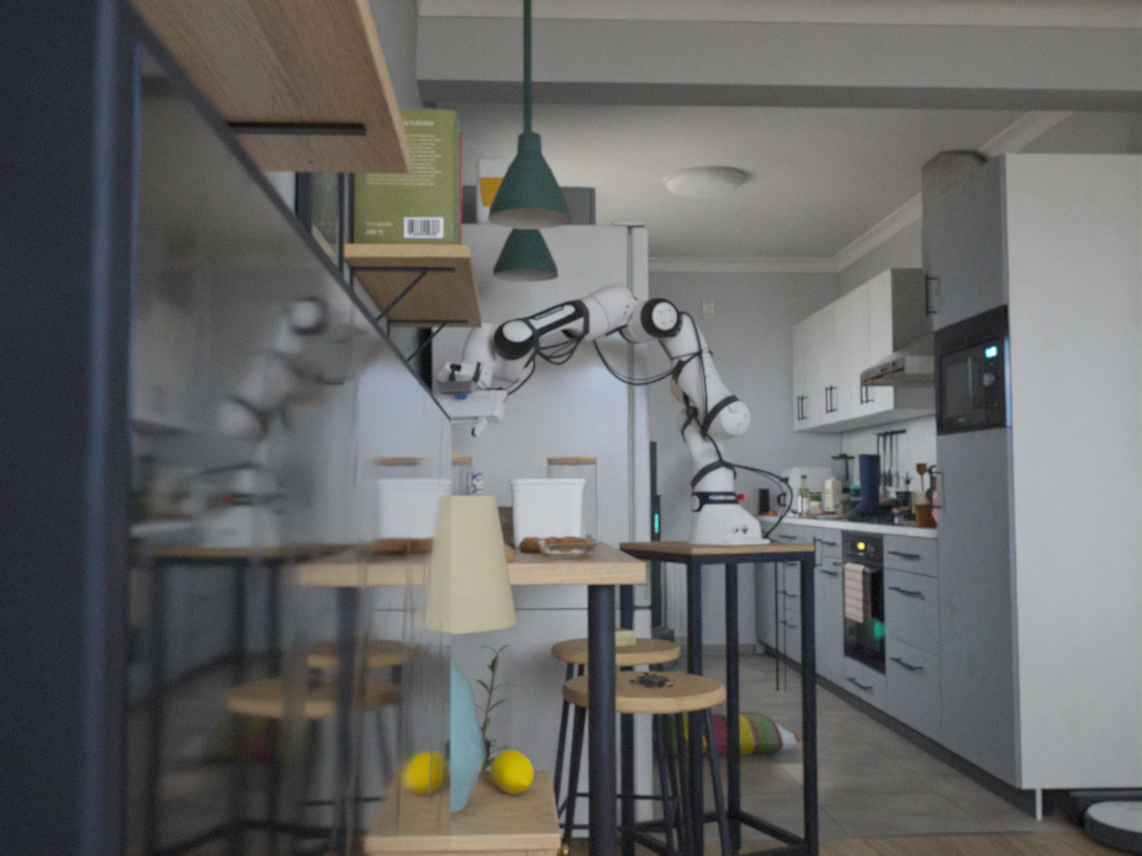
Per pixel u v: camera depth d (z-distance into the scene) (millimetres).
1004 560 3553
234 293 240
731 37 3437
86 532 166
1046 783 3478
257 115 1026
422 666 752
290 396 301
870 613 4779
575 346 2741
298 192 1457
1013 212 3577
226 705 233
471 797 1580
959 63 3468
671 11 3414
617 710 2076
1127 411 3558
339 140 1099
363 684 450
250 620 254
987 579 3679
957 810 3582
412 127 1925
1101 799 3404
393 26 2729
